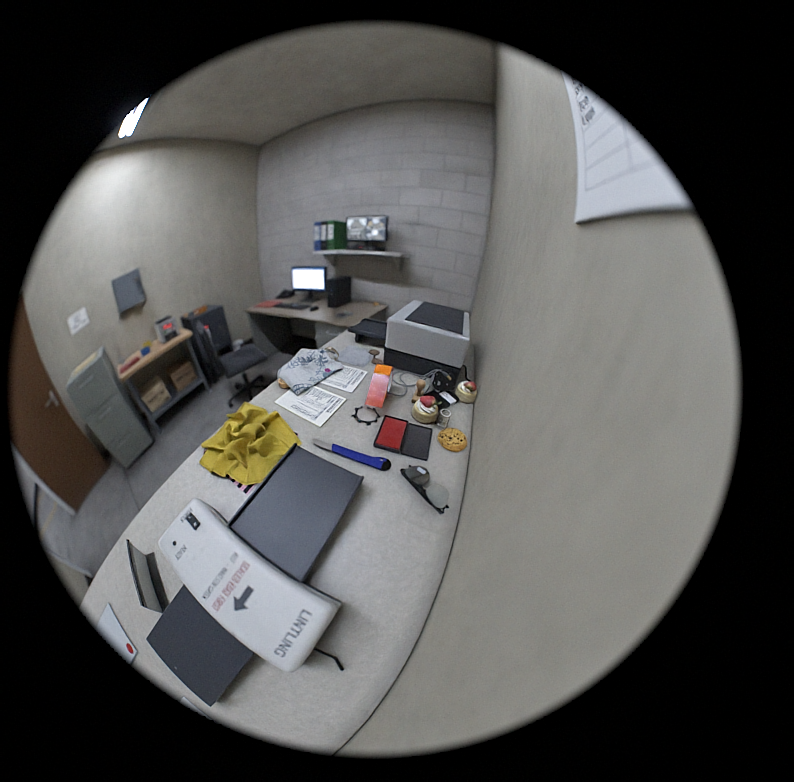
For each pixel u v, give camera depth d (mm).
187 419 1566
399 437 529
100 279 509
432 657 106
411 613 214
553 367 202
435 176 1144
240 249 2030
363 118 847
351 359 844
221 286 2029
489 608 111
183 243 1264
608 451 80
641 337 58
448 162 1006
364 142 1066
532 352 280
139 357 1106
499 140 519
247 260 2222
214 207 1347
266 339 2455
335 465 424
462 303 1789
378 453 502
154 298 1229
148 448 1178
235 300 2329
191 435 1429
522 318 355
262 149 1232
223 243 1753
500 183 672
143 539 186
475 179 1027
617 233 58
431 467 474
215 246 1673
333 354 879
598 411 104
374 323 1014
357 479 401
